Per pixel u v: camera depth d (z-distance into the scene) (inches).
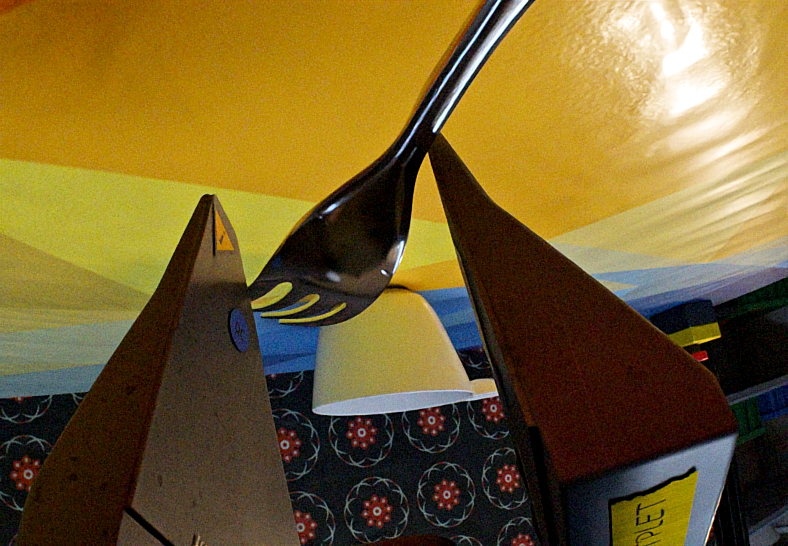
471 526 28.56
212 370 4.24
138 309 14.18
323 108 7.66
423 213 11.88
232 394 4.45
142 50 5.81
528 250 3.51
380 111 8.00
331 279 4.99
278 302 5.43
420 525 27.55
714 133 10.53
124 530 2.88
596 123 9.43
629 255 18.58
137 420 3.35
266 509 4.51
